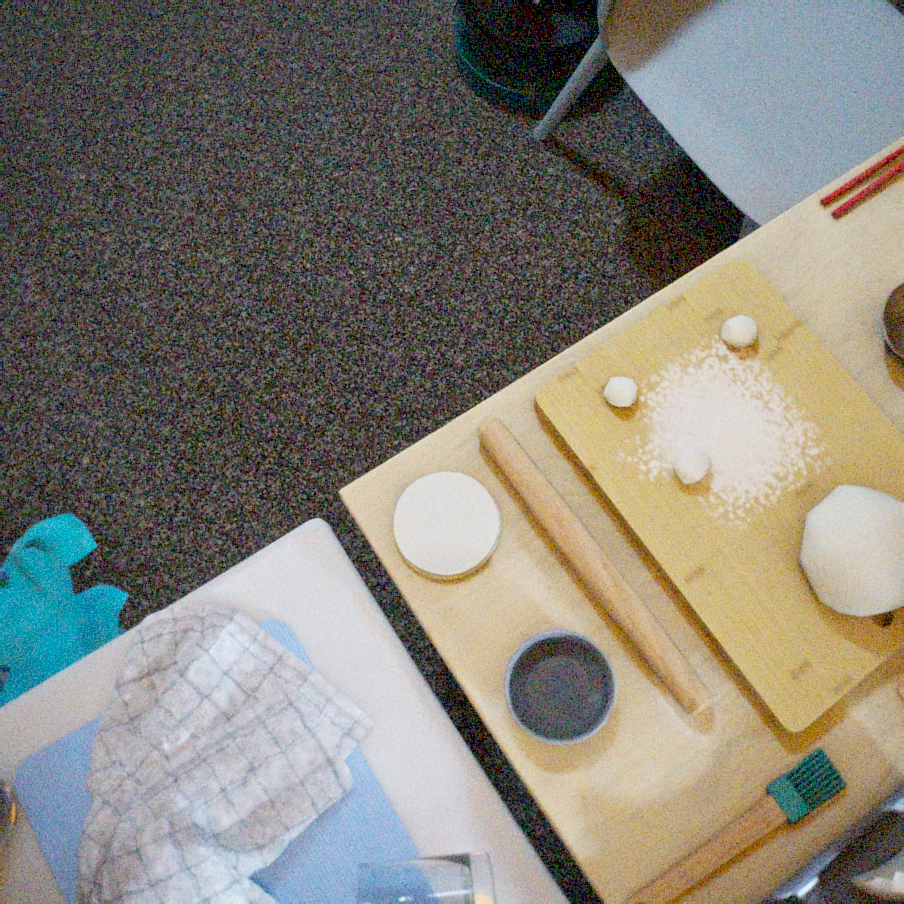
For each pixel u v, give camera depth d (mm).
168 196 1852
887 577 759
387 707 799
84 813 753
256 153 1897
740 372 891
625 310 1762
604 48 1496
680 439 862
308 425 1660
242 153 1897
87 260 1790
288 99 1954
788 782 748
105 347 1715
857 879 711
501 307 1761
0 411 1659
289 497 1605
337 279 1781
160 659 793
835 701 767
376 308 1757
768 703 766
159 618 810
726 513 835
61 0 2065
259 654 809
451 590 823
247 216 1835
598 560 809
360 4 2065
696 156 1397
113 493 1601
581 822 744
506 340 1733
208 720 770
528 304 1765
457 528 838
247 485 1612
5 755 773
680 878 720
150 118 1931
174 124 1925
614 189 1873
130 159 1888
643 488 844
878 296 950
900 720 779
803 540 808
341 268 1791
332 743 775
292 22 2042
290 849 746
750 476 848
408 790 771
